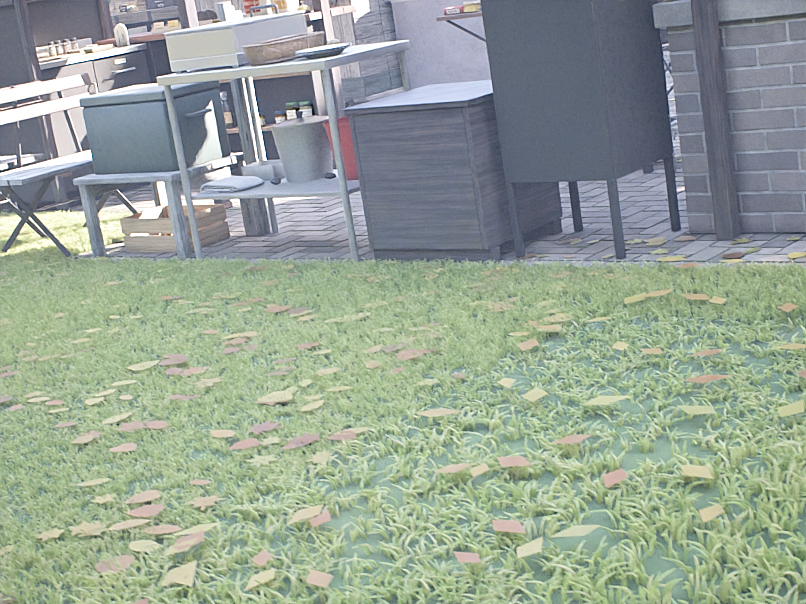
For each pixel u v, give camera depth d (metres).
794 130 5.413
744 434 3.528
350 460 3.725
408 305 5.248
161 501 3.683
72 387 4.911
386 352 4.687
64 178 9.171
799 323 4.346
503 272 5.536
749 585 2.771
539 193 6.069
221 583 3.164
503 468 3.579
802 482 3.152
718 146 5.511
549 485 3.424
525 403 3.997
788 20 5.311
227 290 6.101
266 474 3.756
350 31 11.794
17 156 8.034
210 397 4.497
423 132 5.830
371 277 5.800
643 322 4.651
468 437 3.741
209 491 3.699
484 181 5.766
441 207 5.879
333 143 6.151
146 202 8.993
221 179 6.812
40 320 6.035
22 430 4.494
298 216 7.638
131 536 3.476
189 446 4.132
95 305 6.062
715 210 5.592
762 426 3.557
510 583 2.888
